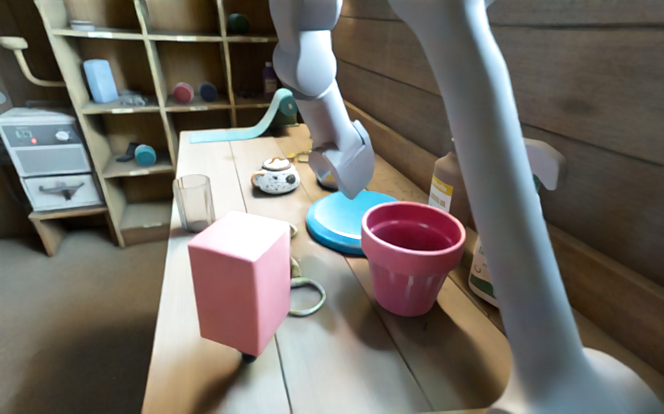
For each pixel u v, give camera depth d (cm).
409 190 90.0
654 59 44.9
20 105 206.6
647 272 48.2
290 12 43.1
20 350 160.8
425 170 87.3
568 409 26.1
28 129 188.3
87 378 148.1
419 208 56.6
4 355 159.1
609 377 28.6
